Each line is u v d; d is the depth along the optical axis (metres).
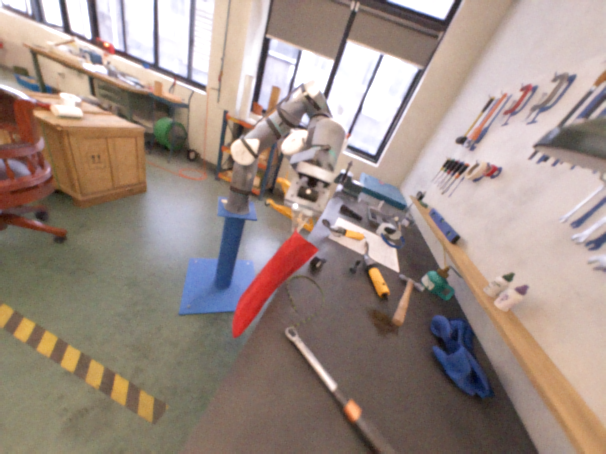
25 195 1.105
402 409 0.454
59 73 3.566
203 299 1.408
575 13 1.012
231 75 2.682
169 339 1.151
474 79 1.923
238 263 1.799
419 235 1.490
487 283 0.776
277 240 2.312
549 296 0.581
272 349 0.467
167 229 1.866
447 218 1.272
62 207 1.663
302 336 0.519
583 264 0.539
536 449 0.478
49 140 1.498
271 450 0.332
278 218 2.741
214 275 1.606
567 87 0.839
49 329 1.007
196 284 1.486
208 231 2.037
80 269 1.302
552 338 0.533
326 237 0.991
